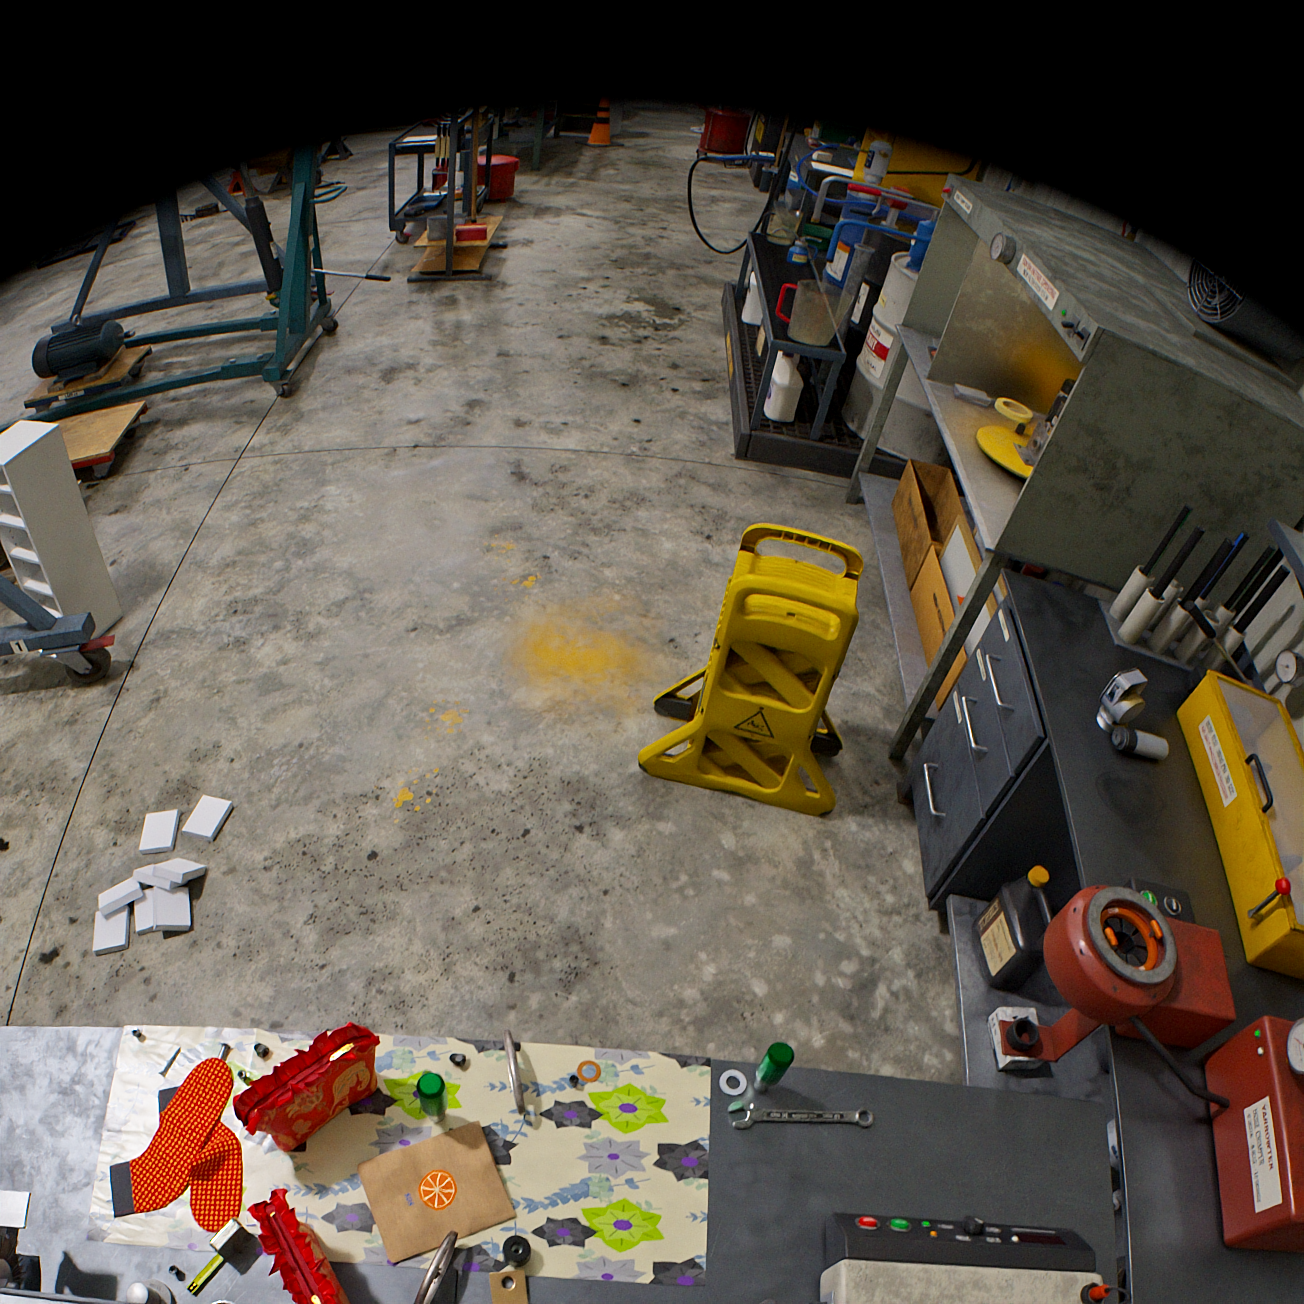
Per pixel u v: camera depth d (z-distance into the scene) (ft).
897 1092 4.813
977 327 5.943
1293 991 5.288
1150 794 5.522
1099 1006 4.623
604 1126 4.631
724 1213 4.592
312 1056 4.143
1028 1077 7.468
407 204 11.350
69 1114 4.413
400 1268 4.402
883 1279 4.229
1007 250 4.298
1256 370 4.047
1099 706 5.675
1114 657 5.846
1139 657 5.893
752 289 9.809
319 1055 4.161
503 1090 4.627
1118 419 4.437
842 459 9.789
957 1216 4.694
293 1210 3.952
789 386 9.060
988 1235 4.432
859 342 9.514
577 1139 4.605
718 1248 4.552
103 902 7.628
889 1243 4.293
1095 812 5.412
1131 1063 5.002
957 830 7.293
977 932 7.612
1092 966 4.492
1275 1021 4.433
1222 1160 4.828
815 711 7.255
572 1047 4.706
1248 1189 4.576
